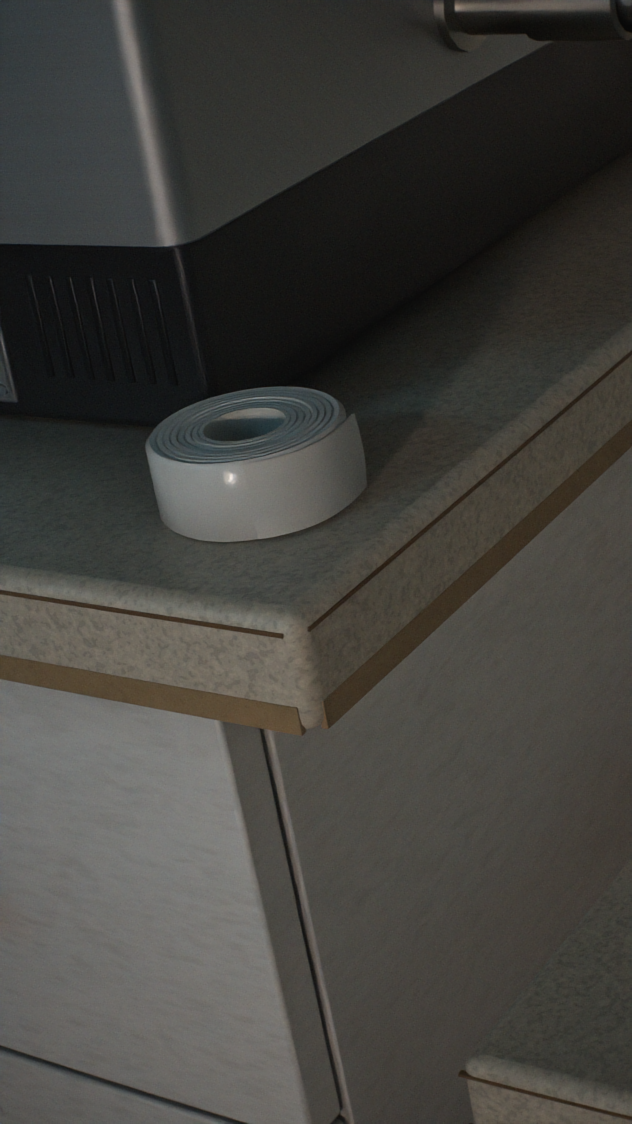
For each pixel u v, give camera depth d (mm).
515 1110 671
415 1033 766
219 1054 725
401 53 716
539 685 814
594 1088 651
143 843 695
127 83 614
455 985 787
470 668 768
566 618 826
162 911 706
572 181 851
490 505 656
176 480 622
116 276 669
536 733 816
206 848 678
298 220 698
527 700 807
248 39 645
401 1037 758
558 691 828
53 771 703
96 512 663
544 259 811
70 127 633
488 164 795
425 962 766
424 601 630
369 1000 737
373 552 607
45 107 635
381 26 704
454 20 733
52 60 625
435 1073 782
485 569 657
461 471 646
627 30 717
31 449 722
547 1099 660
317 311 713
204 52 628
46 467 704
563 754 837
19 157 650
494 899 804
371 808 723
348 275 726
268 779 673
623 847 895
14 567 637
